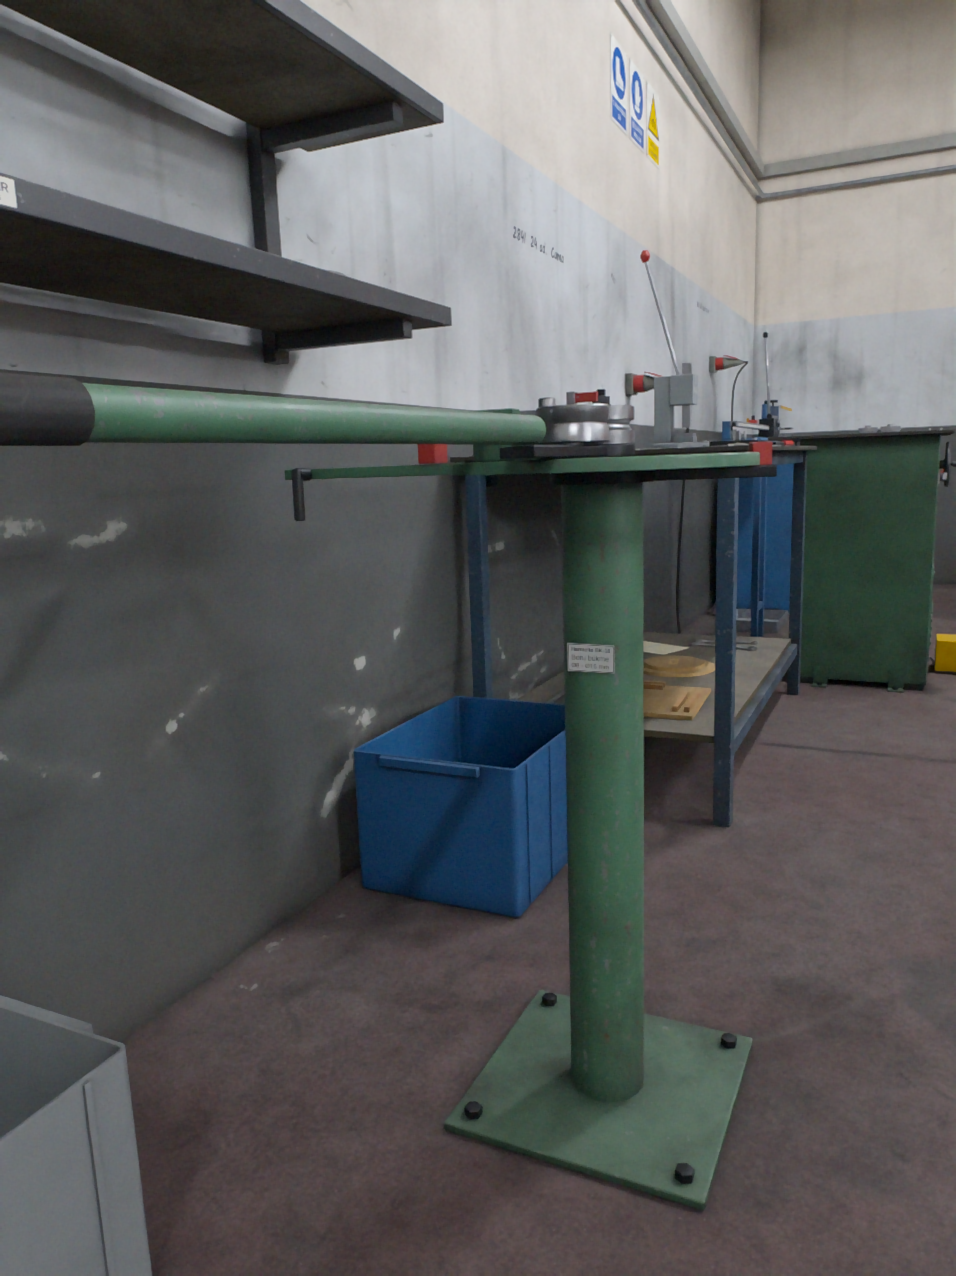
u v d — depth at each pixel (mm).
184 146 1456
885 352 5874
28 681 1248
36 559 1250
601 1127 1192
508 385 2621
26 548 1235
